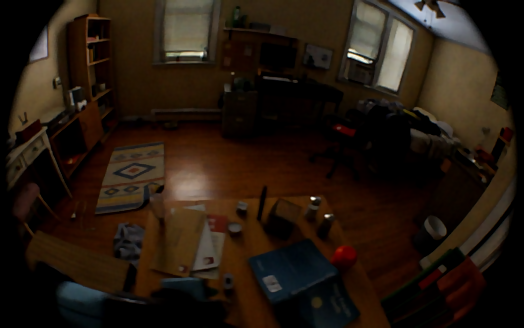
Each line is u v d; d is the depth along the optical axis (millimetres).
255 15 2137
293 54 2386
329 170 2240
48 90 1084
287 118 3120
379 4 2115
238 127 2495
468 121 2198
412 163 2294
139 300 103
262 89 2306
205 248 476
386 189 2072
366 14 2267
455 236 919
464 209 1067
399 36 2525
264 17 2173
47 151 1007
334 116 1794
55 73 1128
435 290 416
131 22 1783
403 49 2690
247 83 2219
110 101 2245
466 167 1103
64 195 1249
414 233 1505
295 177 2040
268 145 2528
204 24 2105
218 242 505
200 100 2728
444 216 1280
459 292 299
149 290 349
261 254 479
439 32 2135
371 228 1545
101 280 360
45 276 76
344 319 339
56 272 89
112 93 2189
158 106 2622
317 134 3064
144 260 411
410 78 3069
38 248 325
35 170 966
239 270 446
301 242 525
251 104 2344
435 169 2815
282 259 472
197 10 1959
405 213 1744
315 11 2191
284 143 2635
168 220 535
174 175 1797
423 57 2792
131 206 1371
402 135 1901
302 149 2568
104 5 1469
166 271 399
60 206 1139
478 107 1923
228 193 1713
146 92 2448
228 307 360
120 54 2001
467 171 1054
